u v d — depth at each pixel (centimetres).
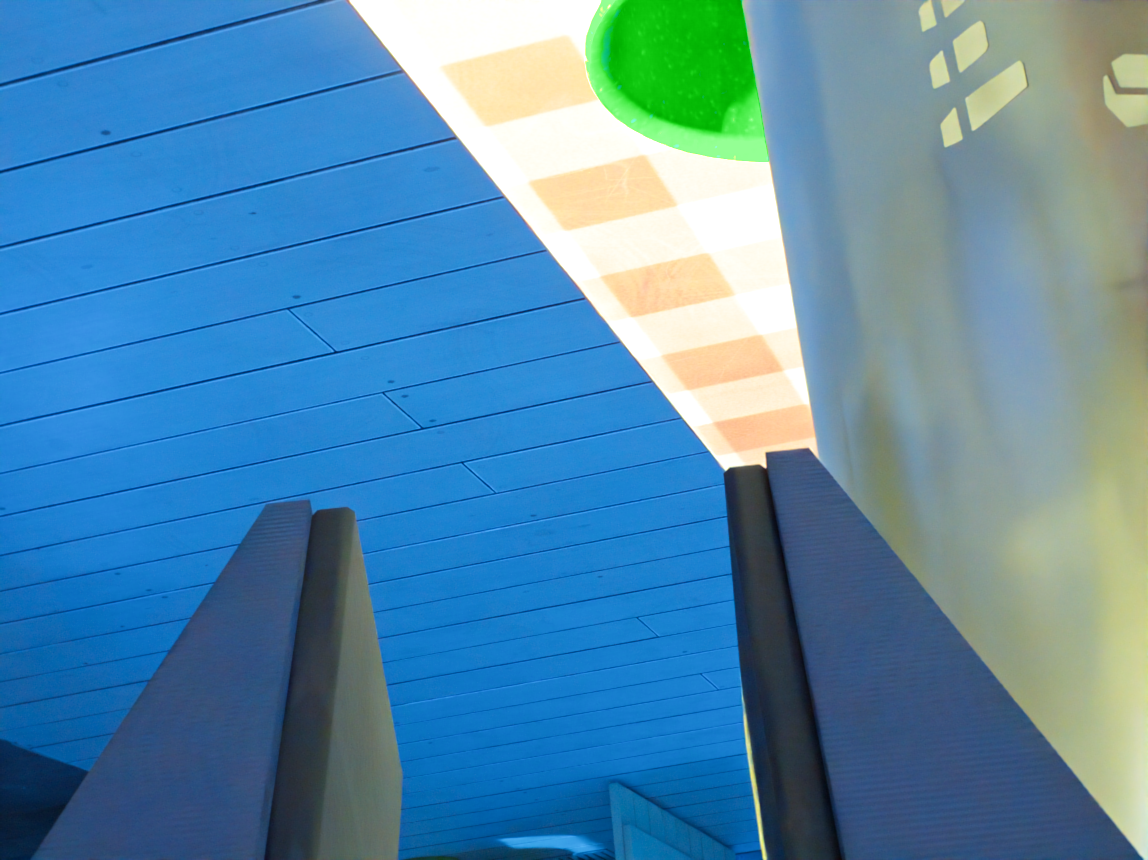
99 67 197.5
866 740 8.4
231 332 251.5
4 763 419.8
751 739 10.3
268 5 190.9
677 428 291.5
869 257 15.2
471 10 55.5
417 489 303.8
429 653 377.6
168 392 265.4
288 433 280.9
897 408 14.8
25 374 256.9
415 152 216.9
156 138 209.8
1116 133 13.0
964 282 14.0
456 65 57.8
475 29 56.3
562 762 460.8
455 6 55.3
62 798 449.8
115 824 8.4
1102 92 13.2
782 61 16.9
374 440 285.7
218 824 8.4
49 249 228.7
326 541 10.2
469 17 55.8
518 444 291.7
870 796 8.1
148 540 312.8
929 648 8.9
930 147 14.5
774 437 85.0
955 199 14.2
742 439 84.9
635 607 363.9
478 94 59.3
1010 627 13.4
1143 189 12.8
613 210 66.3
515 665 389.5
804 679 9.0
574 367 269.7
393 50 57.0
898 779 8.2
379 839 10.1
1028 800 8.0
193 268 236.1
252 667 9.3
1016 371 13.5
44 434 273.8
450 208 228.9
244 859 8.2
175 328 249.1
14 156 210.6
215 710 9.0
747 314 74.2
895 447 14.8
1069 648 12.9
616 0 36.2
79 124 206.2
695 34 41.3
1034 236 13.5
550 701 414.4
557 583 348.3
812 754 8.5
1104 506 12.8
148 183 217.7
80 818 8.5
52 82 199.1
